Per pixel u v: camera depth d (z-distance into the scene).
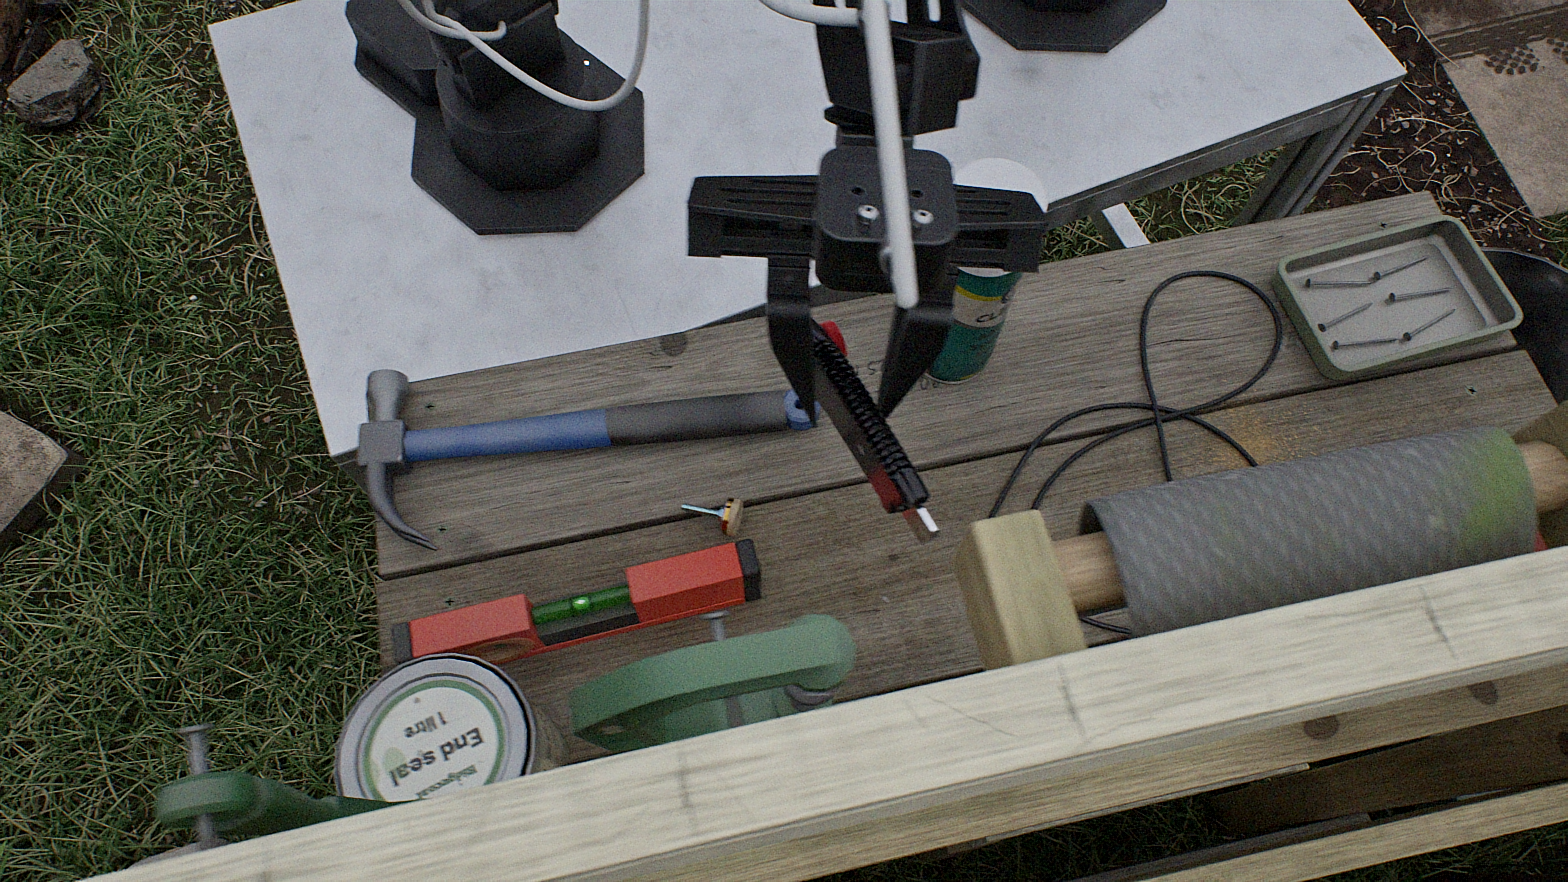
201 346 1.564
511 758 0.558
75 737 1.305
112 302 1.576
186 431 1.519
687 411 0.754
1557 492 0.334
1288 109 0.986
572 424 0.750
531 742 0.565
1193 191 1.703
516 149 0.883
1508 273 1.171
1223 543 0.314
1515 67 1.810
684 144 0.964
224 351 1.572
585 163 0.940
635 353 0.803
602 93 0.974
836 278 0.362
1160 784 0.682
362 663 1.358
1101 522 0.317
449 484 0.759
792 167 0.955
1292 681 0.275
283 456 1.505
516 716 0.567
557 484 0.760
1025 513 0.315
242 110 0.972
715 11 1.027
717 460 0.768
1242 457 0.774
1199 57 1.010
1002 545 0.310
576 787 0.263
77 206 1.649
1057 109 0.984
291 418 1.514
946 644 0.717
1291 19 1.029
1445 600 0.284
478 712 0.570
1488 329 0.790
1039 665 0.276
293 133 0.963
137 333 1.582
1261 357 0.807
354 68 0.994
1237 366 0.803
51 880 1.255
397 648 0.650
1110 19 1.016
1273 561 0.315
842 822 0.296
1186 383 0.797
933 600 0.729
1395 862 1.294
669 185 0.945
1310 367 0.804
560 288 0.901
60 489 1.468
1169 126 0.977
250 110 0.973
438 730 0.566
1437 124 1.759
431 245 0.917
